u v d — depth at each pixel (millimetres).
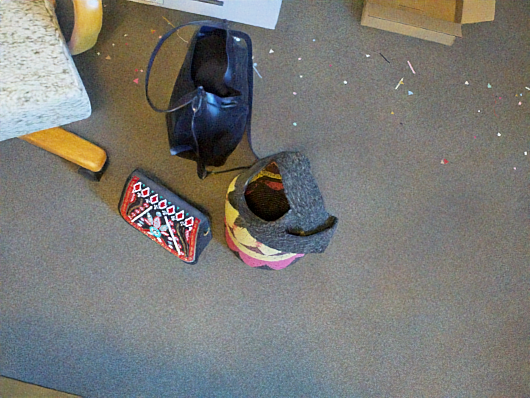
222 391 1829
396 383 1862
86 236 1932
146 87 1760
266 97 2094
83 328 1855
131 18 2149
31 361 1819
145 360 1841
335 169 2038
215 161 1945
